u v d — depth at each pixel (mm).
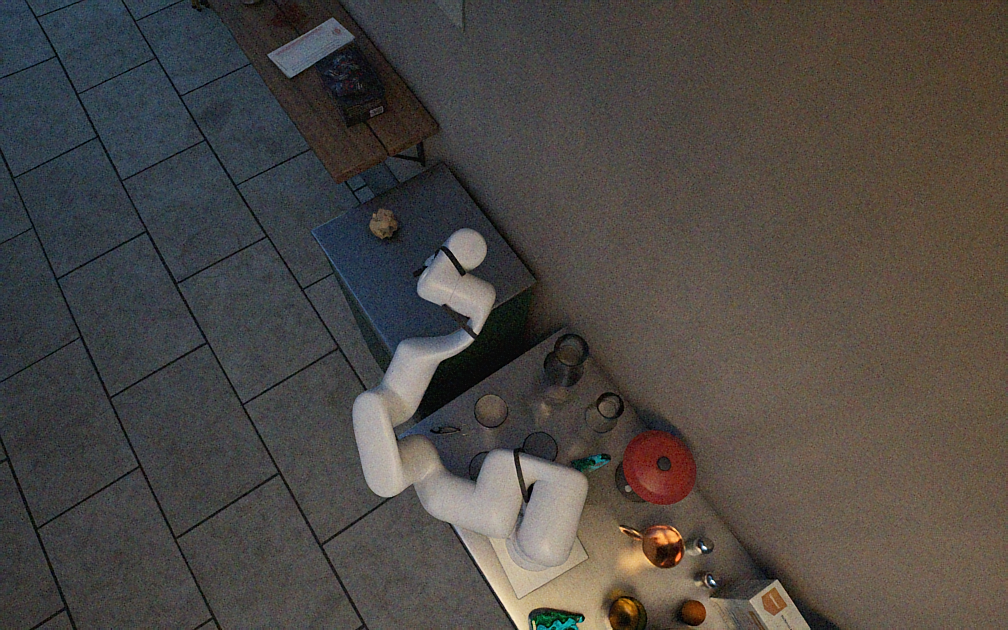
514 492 1129
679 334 1110
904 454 780
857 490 907
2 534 2149
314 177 2778
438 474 1188
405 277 1514
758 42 640
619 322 1298
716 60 702
